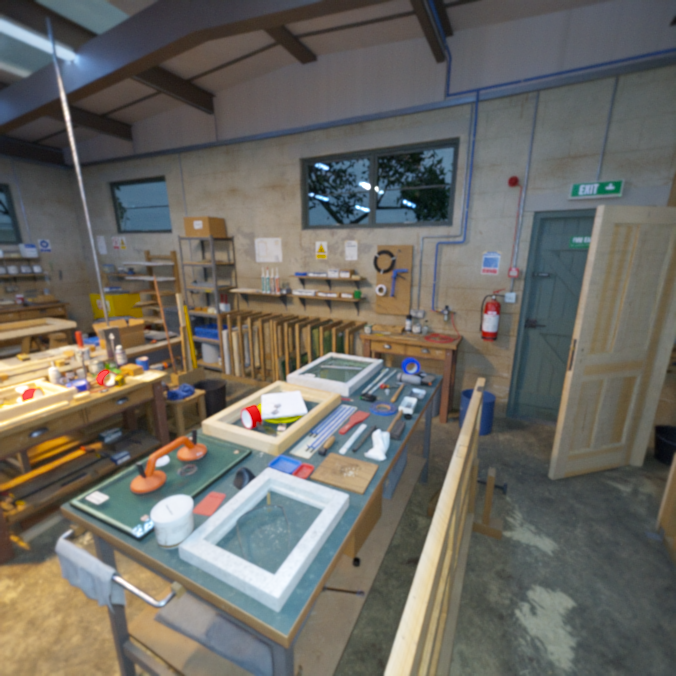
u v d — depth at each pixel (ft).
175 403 9.409
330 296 13.351
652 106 8.685
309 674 4.180
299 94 12.562
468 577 6.178
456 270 11.553
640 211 7.343
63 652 5.086
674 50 8.127
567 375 8.117
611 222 7.212
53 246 19.342
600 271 7.462
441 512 3.747
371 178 12.287
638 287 7.944
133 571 6.295
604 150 9.246
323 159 12.911
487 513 6.960
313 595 2.966
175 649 4.442
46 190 18.811
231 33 8.008
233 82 13.397
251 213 14.687
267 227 14.493
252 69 12.613
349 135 12.100
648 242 7.685
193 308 16.531
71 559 3.584
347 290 13.517
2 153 16.996
